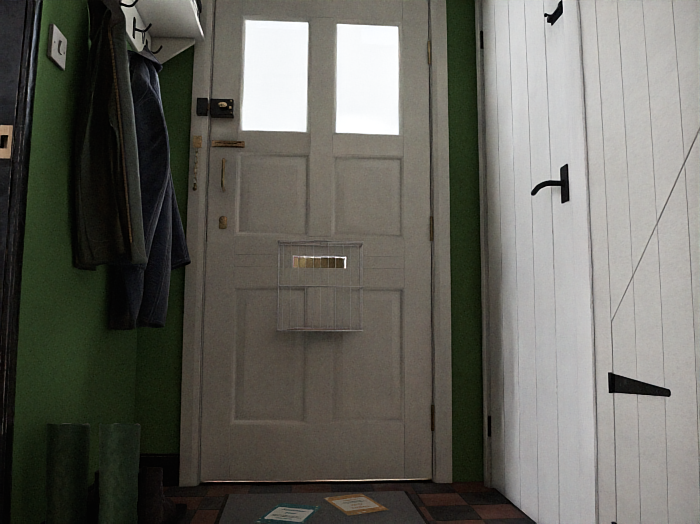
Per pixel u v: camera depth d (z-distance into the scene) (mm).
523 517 1854
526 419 1871
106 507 1313
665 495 1137
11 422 1230
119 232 1614
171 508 1770
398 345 2346
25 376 1332
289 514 1863
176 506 1889
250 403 2271
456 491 2159
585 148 1491
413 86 2452
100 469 1324
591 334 1442
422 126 2437
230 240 2325
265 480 2240
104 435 1324
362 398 2307
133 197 1628
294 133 2392
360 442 2283
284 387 2287
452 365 2340
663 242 1165
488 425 2223
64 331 1557
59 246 1518
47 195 1440
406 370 2327
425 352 2340
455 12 2499
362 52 2470
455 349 2348
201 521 1802
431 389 2327
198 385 2242
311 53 2433
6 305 1228
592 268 1459
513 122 2028
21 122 1271
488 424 2224
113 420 1973
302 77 2437
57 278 1508
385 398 2314
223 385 2265
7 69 1275
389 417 2314
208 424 2245
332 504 1974
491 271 2251
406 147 2422
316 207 2366
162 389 2242
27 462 1340
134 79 1984
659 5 1176
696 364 1056
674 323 1125
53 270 1483
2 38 1281
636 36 1264
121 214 1635
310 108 2408
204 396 2255
